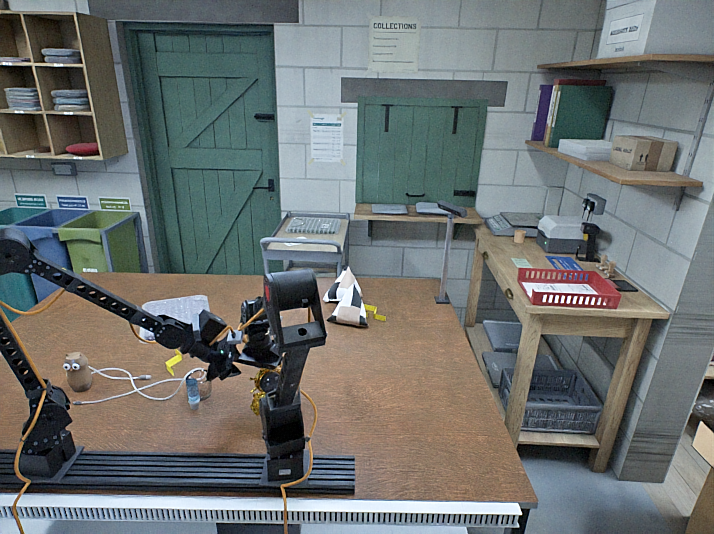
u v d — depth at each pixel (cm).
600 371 238.2
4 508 104.8
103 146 272.3
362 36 266.6
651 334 196.3
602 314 184.7
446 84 273.6
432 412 135.7
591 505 203.8
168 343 113.9
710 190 165.5
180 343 115.6
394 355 163.4
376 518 105.4
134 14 268.4
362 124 283.9
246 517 105.3
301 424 105.1
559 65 230.3
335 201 305.4
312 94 280.4
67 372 138.2
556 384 244.1
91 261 287.0
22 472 107.0
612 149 199.8
